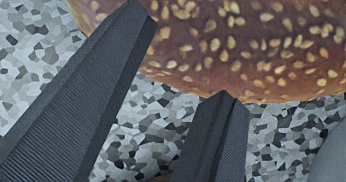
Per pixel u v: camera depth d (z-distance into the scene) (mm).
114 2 142
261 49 149
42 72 178
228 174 90
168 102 188
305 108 196
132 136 192
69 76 79
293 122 198
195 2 143
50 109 74
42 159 71
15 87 179
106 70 83
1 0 166
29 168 69
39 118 73
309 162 207
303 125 199
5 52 173
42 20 171
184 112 191
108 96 81
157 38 146
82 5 145
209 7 143
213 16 144
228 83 154
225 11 144
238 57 149
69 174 72
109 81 82
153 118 190
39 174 69
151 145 194
